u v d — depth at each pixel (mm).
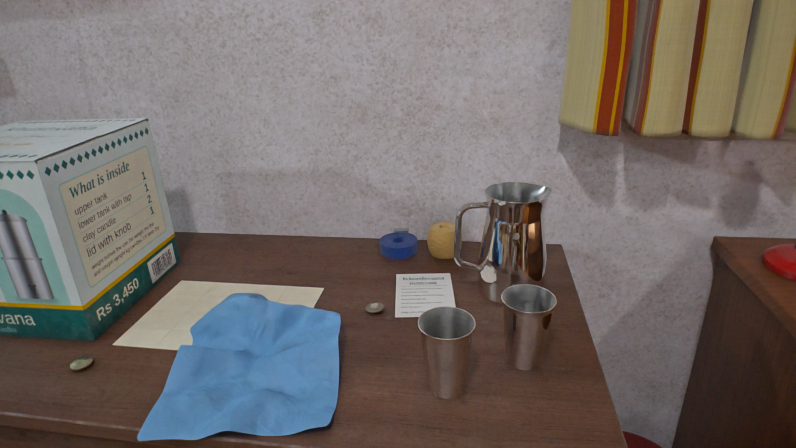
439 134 1046
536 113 998
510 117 1010
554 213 1074
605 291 1127
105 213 839
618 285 1116
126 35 1068
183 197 1205
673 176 1004
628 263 1092
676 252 1065
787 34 722
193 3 1019
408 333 809
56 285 781
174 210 1224
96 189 817
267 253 1098
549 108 991
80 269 784
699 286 1087
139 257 932
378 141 1073
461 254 1057
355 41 999
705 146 972
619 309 1139
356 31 991
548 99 984
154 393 700
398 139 1064
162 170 1185
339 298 915
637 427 1261
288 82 1053
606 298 1134
